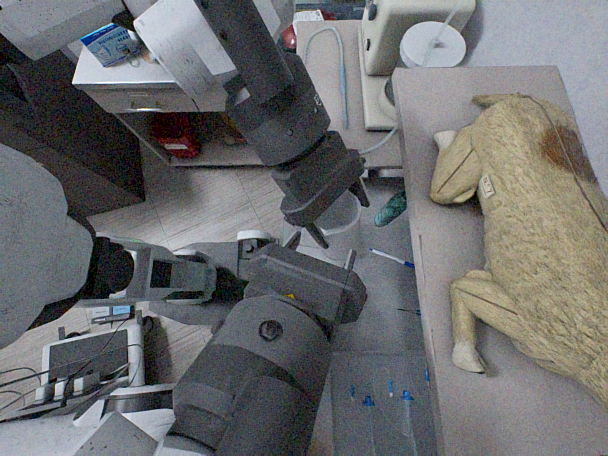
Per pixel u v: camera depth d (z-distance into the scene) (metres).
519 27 0.458
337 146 0.275
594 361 0.176
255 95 0.193
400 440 0.556
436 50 0.488
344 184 0.293
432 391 0.270
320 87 0.693
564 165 0.223
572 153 0.227
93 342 1.274
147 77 0.965
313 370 0.153
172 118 1.498
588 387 0.183
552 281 0.201
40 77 1.087
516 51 0.464
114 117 1.574
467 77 0.364
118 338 1.277
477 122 0.283
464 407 0.256
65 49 1.409
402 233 0.681
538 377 0.261
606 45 0.328
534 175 0.227
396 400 0.576
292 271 0.230
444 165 0.299
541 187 0.223
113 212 1.675
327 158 0.273
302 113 0.223
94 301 0.565
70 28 0.324
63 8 0.307
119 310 1.470
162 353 1.440
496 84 0.360
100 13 0.332
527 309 0.215
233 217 1.648
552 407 0.254
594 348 0.176
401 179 0.723
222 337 0.156
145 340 1.460
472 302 0.254
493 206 0.258
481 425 0.251
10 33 0.294
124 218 1.662
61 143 1.107
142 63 0.984
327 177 0.281
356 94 0.684
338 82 0.696
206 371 0.135
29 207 0.316
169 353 1.439
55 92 1.149
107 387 1.121
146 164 1.765
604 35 0.330
